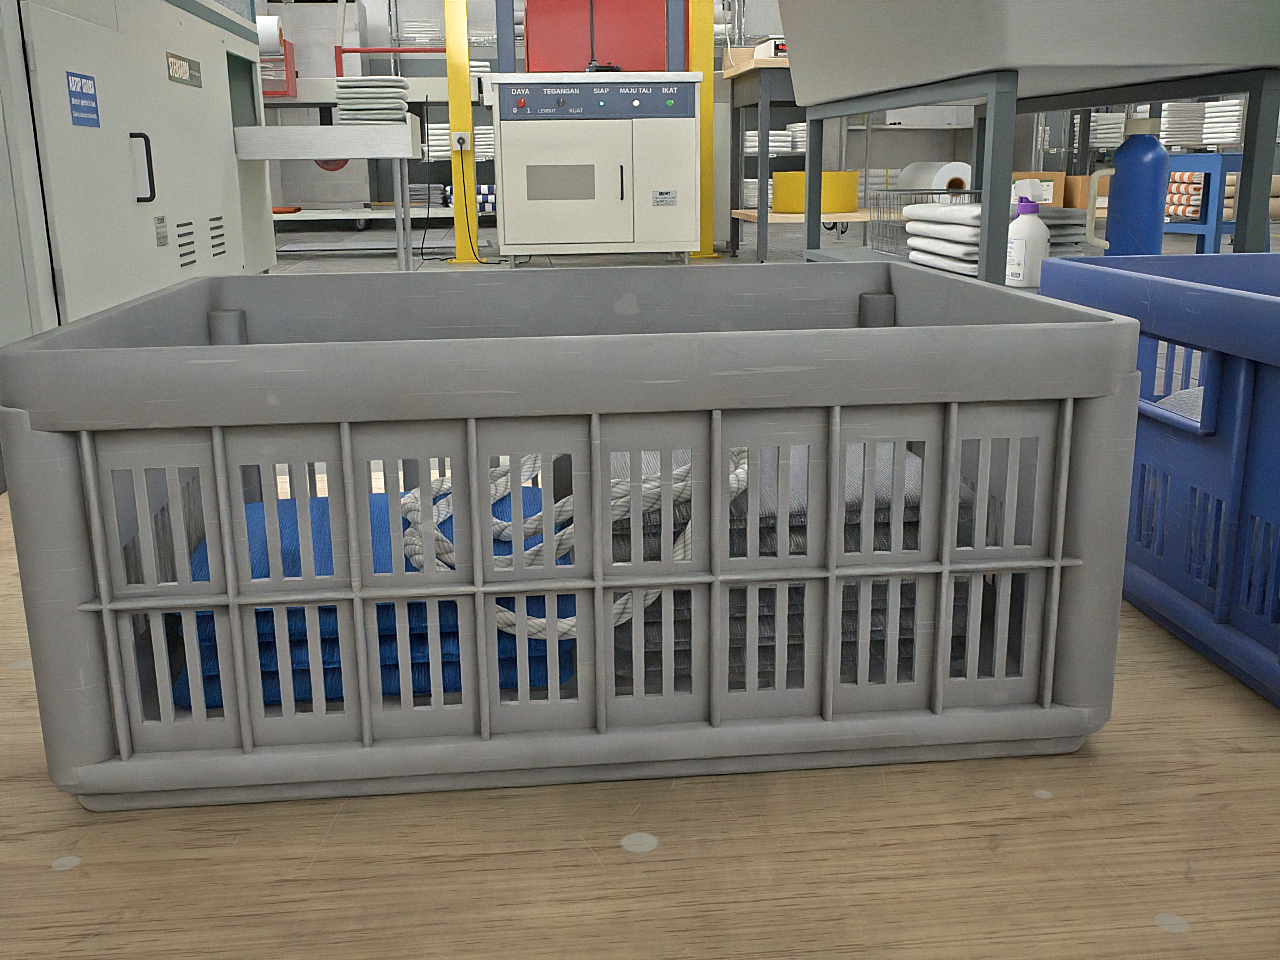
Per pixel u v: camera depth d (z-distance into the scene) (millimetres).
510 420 434
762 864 418
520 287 702
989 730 475
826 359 432
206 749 452
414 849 430
